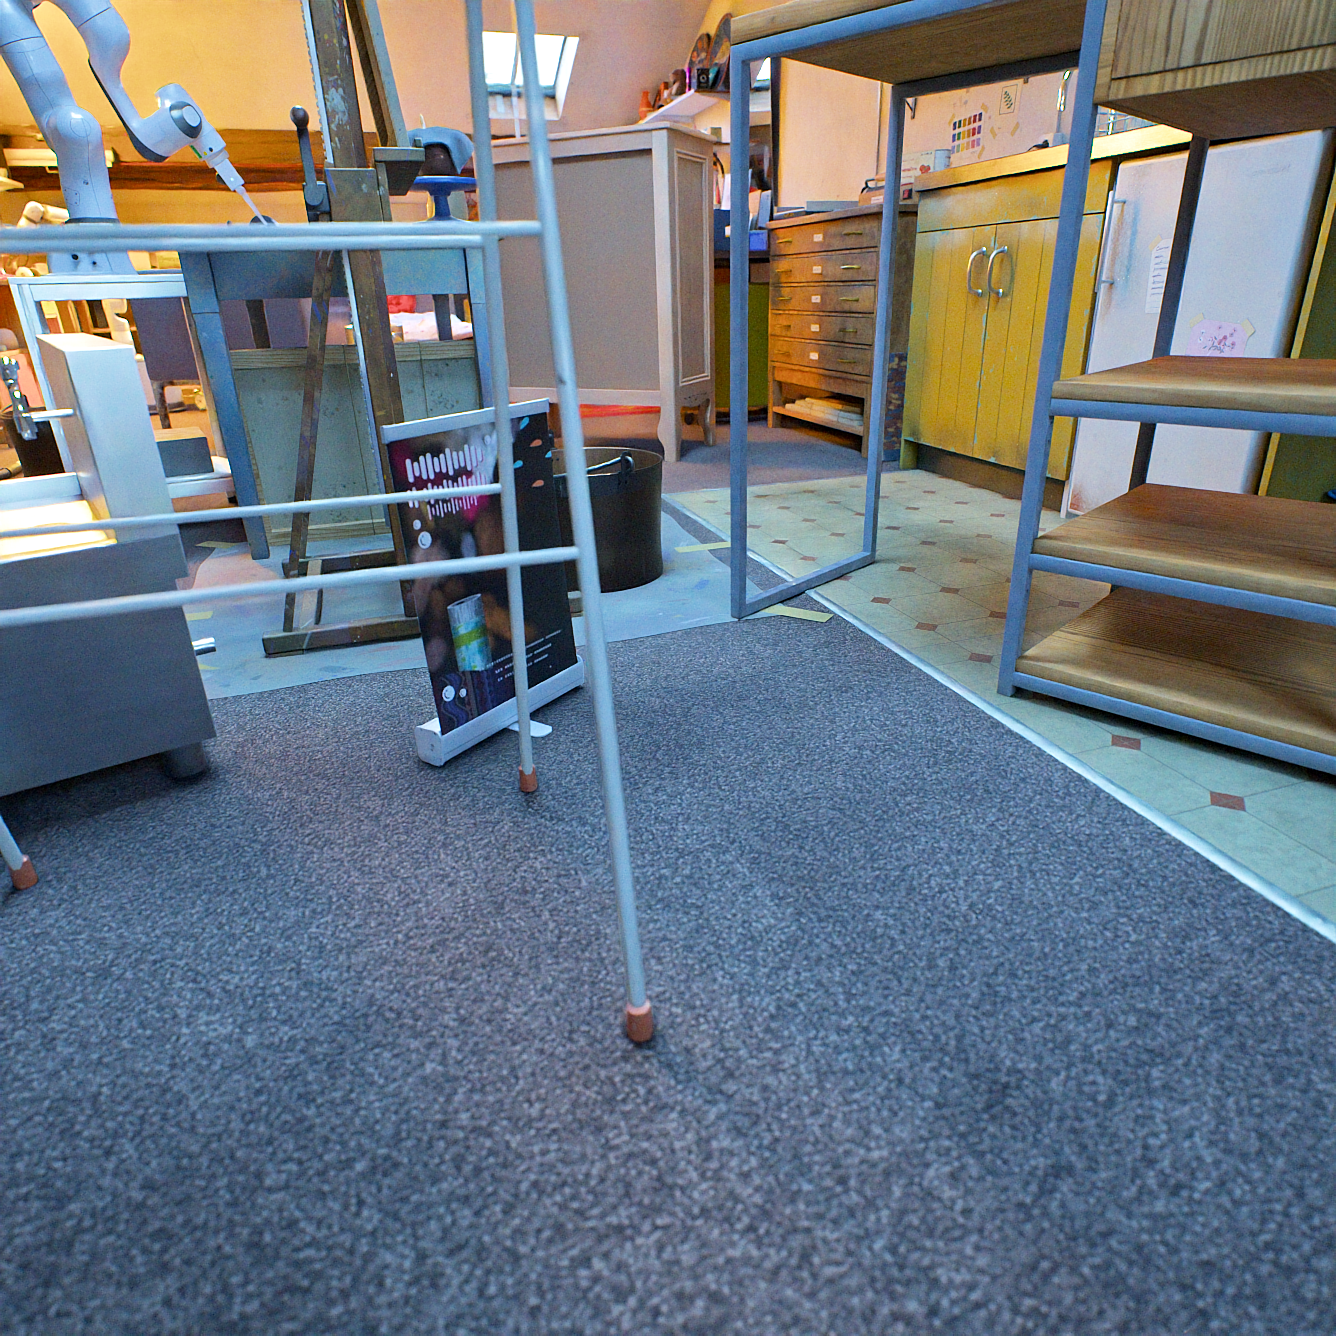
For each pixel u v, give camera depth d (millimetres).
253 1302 583
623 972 855
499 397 868
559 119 6132
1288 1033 765
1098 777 1156
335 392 2217
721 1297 578
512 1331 563
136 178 5759
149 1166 677
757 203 3971
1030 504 1269
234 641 1700
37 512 1374
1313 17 909
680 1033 783
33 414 1034
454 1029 794
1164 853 1006
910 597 1831
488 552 1243
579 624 1735
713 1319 566
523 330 3400
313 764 1250
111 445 1030
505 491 926
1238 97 1052
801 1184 649
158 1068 763
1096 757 1207
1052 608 1748
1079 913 916
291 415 2212
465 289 2156
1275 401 1033
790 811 1106
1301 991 809
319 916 944
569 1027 793
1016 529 2298
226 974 867
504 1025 797
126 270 2346
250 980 858
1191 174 1409
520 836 1072
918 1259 597
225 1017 815
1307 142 1625
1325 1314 559
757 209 3973
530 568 1319
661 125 2875
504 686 1307
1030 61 1516
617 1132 693
